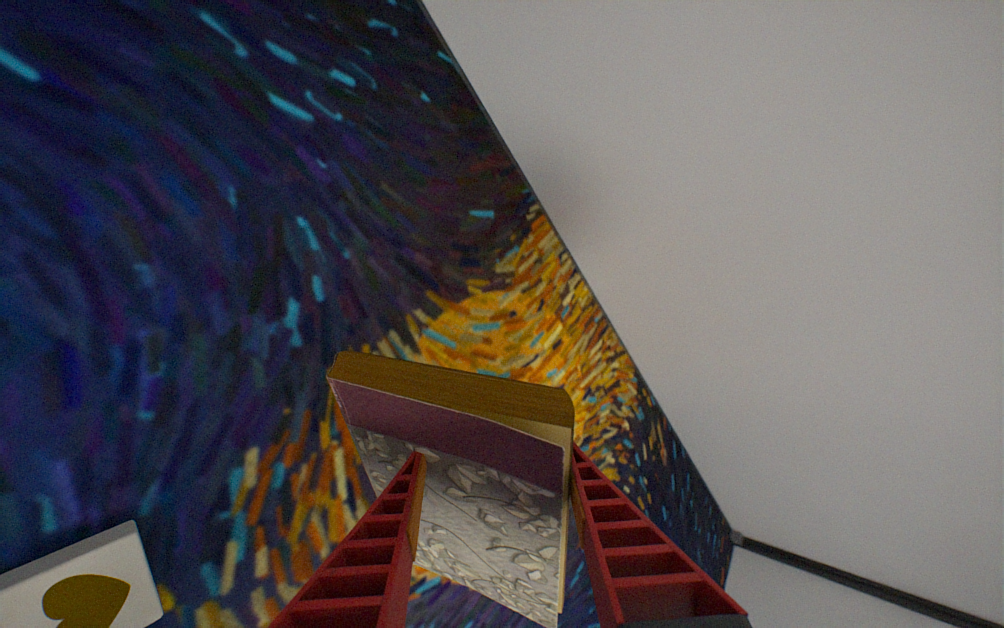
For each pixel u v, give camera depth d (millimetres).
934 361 334
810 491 585
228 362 230
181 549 216
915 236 271
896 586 683
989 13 187
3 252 173
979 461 392
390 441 194
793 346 395
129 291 201
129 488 202
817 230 300
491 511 197
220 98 225
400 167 302
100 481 195
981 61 199
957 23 194
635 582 127
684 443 661
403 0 302
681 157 307
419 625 320
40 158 180
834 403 427
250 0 234
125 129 199
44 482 182
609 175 349
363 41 281
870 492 516
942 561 557
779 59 236
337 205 271
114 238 197
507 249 381
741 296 379
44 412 182
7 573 173
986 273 268
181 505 216
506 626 388
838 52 222
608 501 157
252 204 236
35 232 179
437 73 324
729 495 730
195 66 217
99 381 194
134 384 202
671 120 290
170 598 214
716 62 252
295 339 254
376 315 291
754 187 298
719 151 291
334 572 136
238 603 235
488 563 231
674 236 365
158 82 207
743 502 724
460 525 219
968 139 223
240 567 235
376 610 127
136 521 204
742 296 379
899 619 678
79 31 187
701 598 130
